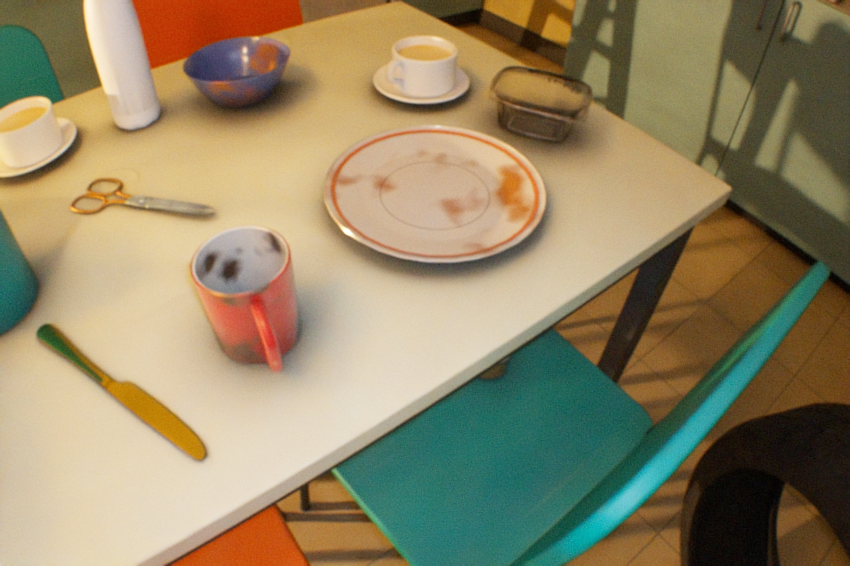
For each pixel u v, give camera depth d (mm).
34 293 518
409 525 674
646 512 1144
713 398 352
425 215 621
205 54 794
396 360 496
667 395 1356
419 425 774
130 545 367
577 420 786
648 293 833
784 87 1498
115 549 364
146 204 618
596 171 707
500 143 704
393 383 479
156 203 620
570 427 778
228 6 1037
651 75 1873
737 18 1520
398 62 757
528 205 628
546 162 715
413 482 715
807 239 1640
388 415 459
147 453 420
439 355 502
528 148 735
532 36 2654
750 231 1819
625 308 888
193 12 1002
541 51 2654
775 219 1712
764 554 1003
